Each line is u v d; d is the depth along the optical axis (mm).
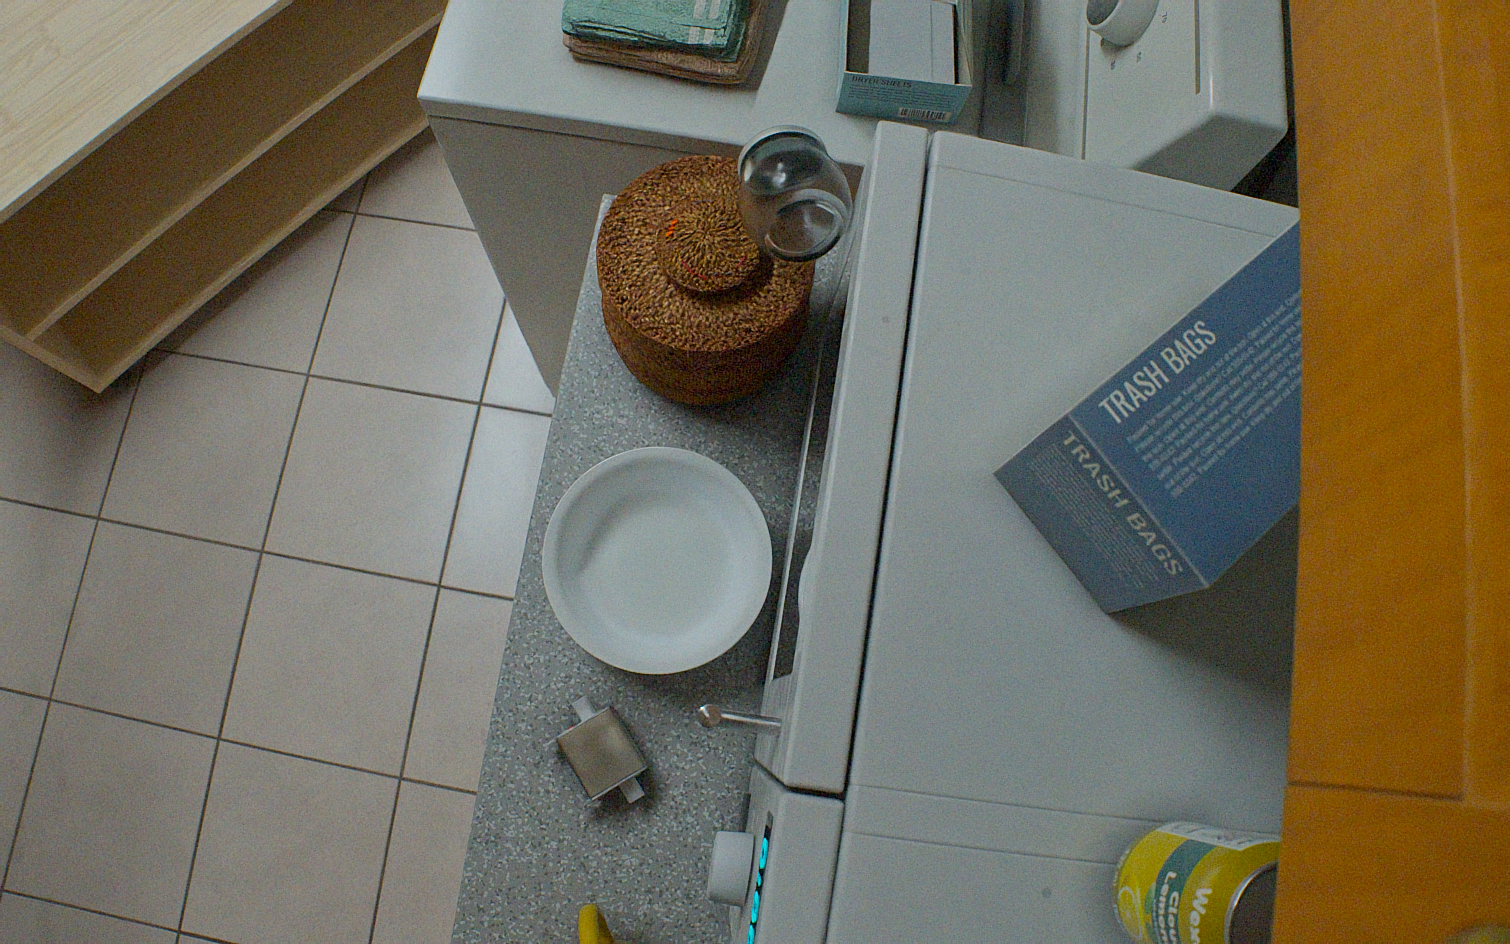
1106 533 447
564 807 719
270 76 1526
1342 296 265
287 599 1618
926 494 510
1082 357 534
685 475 752
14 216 1442
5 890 1470
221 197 1703
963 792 476
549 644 747
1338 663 240
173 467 1657
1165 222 558
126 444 1660
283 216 1701
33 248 1431
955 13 894
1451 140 224
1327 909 223
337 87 1528
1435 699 201
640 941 700
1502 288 207
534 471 1699
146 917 1477
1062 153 872
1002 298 539
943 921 460
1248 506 404
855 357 527
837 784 475
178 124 1496
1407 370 231
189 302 1652
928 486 511
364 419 1701
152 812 1518
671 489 765
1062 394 528
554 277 1196
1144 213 558
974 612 497
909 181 554
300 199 1711
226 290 1740
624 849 715
